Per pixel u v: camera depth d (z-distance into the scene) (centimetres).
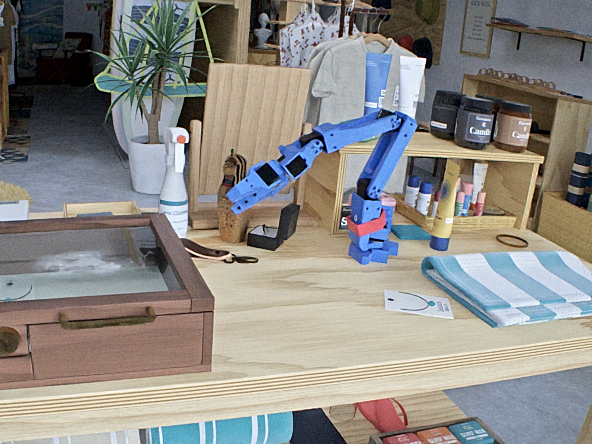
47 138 555.9
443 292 96.2
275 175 92.8
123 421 72.8
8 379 63.8
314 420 143.5
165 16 359.8
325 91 244.9
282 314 85.3
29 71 1090.9
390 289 95.7
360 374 74.8
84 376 66.3
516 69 408.1
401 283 98.2
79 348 64.7
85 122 640.7
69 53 991.6
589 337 85.6
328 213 118.1
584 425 106.2
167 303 65.4
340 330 82.1
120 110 461.6
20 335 62.1
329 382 73.9
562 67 365.4
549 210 339.0
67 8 1061.5
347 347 78.1
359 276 99.5
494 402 204.1
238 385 70.2
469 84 422.7
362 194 100.5
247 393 71.1
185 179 440.0
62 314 61.8
